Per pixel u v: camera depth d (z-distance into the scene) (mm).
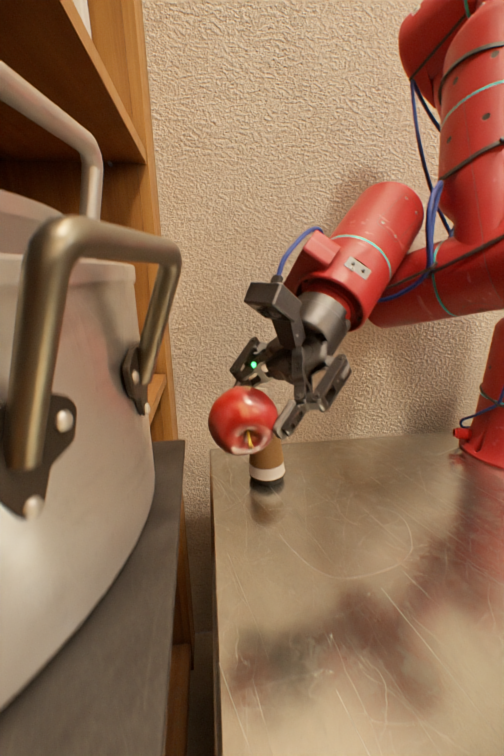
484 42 365
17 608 136
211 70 586
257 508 515
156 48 568
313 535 461
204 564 924
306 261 379
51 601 151
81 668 156
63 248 97
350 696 285
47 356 108
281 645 325
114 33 480
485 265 344
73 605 163
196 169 630
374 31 597
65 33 247
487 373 631
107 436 179
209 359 746
